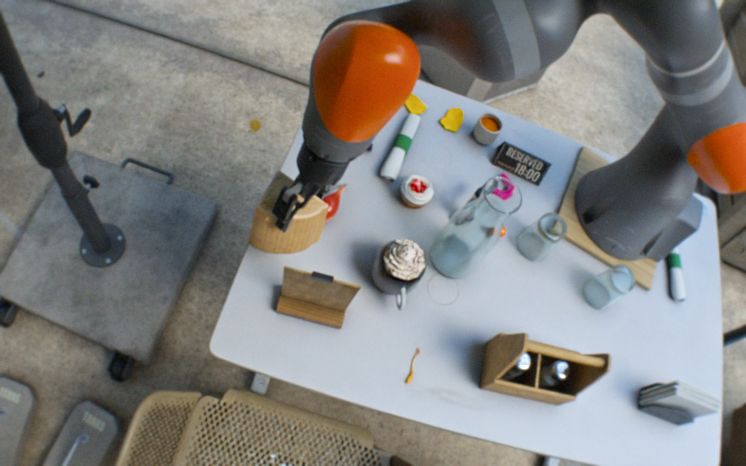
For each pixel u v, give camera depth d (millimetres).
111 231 1569
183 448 1027
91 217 1354
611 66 2561
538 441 931
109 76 1928
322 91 647
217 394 1303
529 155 1160
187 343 1558
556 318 1053
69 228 1549
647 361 1050
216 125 1922
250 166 1873
